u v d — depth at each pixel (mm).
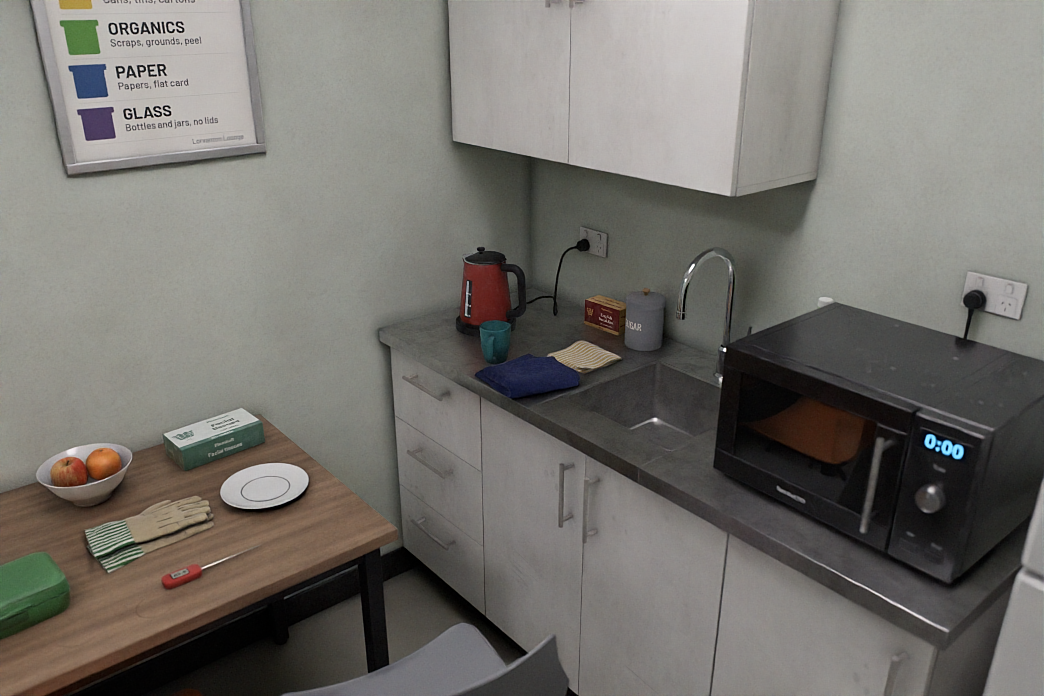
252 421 2173
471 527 2417
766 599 1603
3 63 1727
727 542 1651
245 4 1981
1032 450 1450
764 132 1759
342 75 2207
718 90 1709
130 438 2134
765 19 1652
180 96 1956
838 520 1520
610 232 2504
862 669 1469
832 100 1863
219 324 2196
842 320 1736
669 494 1708
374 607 1902
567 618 2150
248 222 2163
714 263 2232
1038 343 1657
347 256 2378
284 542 1788
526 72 2141
